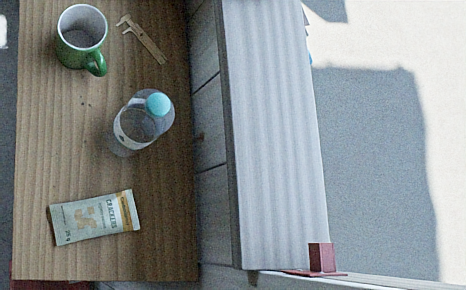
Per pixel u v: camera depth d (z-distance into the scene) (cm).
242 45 62.3
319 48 218.2
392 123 209.6
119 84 80.8
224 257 65.6
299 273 48.1
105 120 79.3
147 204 76.1
